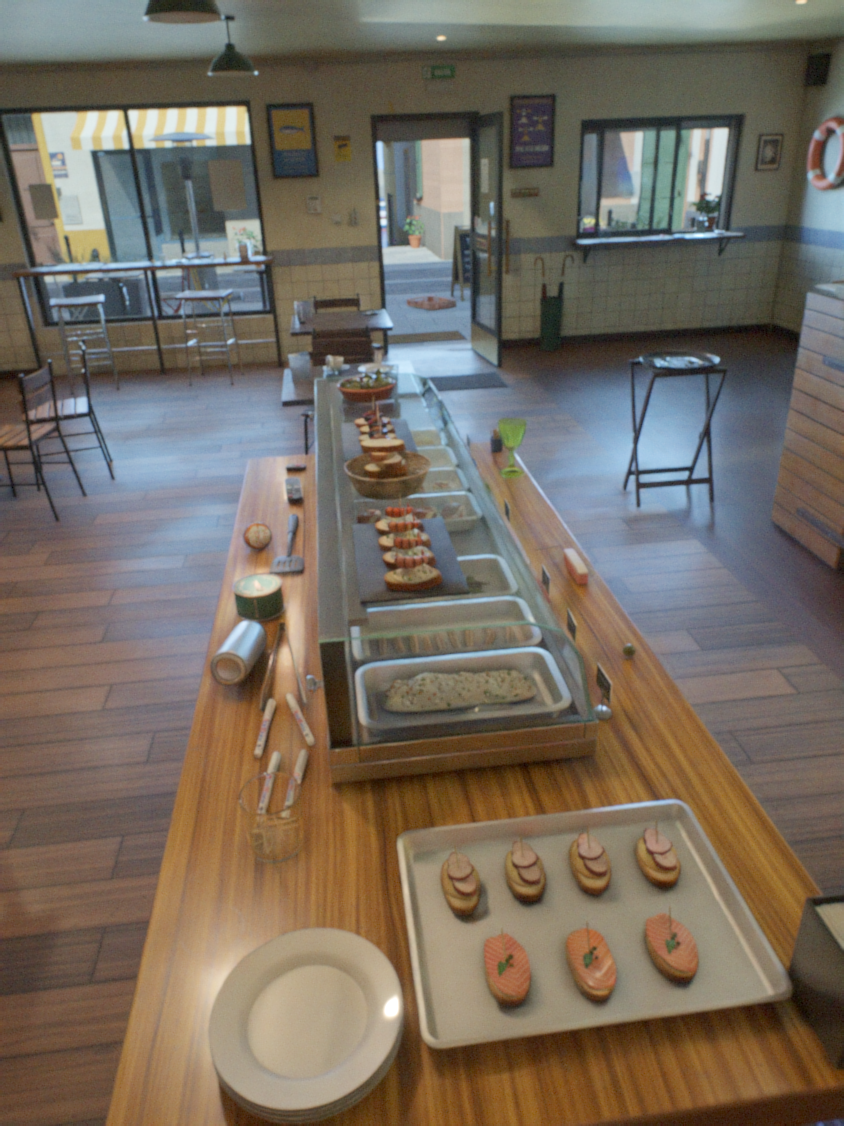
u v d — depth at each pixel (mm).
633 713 1340
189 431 6147
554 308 7992
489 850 1085
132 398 7097
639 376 7143
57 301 7118
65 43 5776
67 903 2218
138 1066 842
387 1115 790
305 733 1306
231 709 1390
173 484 5128
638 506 4492
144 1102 809
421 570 1200
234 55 5024
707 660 3155
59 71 6920
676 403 6345
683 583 3719
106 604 3740
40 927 2150
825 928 810
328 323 5813
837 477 3671
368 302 8055
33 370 7942
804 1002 863
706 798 1159
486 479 2333
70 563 4146
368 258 7878
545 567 1824
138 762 2734
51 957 2067
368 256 7870
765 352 7791
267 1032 842
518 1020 870
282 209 7602
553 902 1006
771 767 2600
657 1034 853
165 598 3771
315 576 1825
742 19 5934
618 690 1398
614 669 1455
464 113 7466
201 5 3067
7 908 2210
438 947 954
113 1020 1907
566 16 5492
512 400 6595
